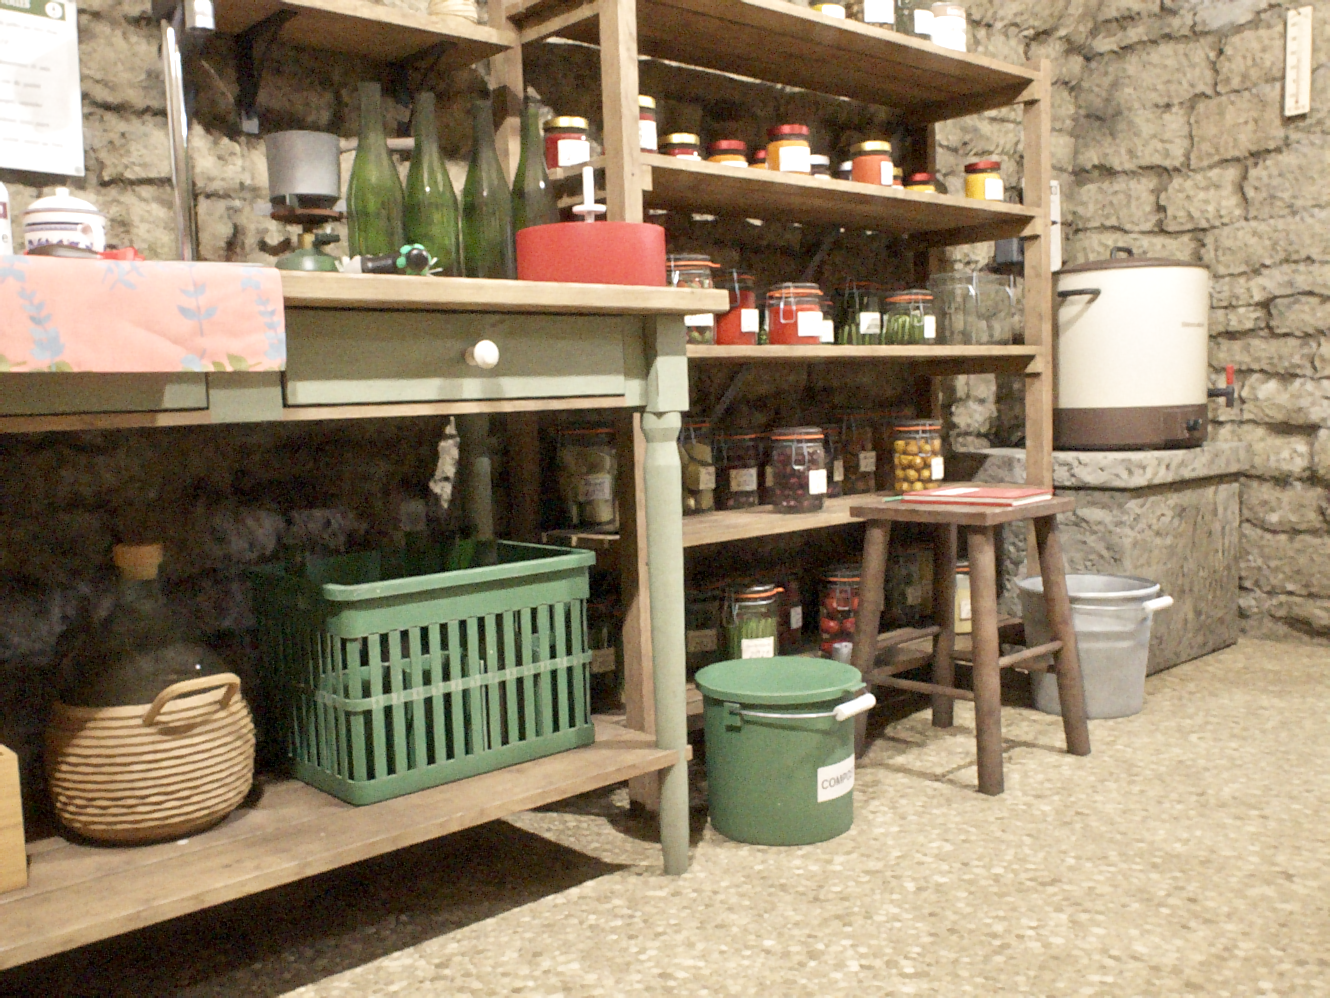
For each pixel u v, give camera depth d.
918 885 1.639
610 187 1.861
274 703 1.632
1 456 1.619
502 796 1.507
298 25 1.758
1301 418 2.962
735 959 1.444
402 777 1.517
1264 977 1.356
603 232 1.561
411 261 1.345
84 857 1.349
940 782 2.062
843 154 2.748
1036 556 2.686
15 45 1.590
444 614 1.546
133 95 1.710
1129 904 1.557
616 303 1.508
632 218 1.849
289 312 1.288
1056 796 1.972
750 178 2.016
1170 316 2.724
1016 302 3.201
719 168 1.967
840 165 2.545
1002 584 2.887
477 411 1.454
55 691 1.676
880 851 1.764
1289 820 1.830
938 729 2.381
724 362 2.364
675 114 2.375
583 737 1.706
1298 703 2.477
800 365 2.637
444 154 2.062
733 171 1.988
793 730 1.774
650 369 1.623
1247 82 2.994
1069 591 2.622
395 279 1.305
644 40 2.183
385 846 1.384
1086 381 2.788
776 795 1.787
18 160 1.599
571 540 2.012
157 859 1.335
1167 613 2.780
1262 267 3.013
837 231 2.680
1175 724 2.358
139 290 1.121
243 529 1.825
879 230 2.735
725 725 1.812
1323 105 2.872
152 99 1.724
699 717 1.996
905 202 2.335
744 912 1.573
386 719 1.600
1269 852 1.710
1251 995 1.317
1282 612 3.040
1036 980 1.367
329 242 1.732
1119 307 2.733
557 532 2.065
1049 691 2.456
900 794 2.009
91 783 1.344
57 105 1.627
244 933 1.563
